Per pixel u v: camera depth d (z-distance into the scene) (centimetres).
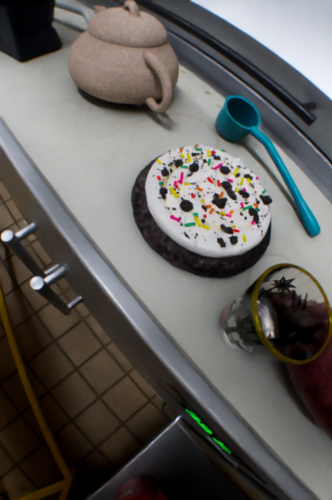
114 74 14.6
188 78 23.1
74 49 14.1
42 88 17.1
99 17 12.4
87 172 15.5
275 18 18.1
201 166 15.2
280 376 14.7
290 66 19.6
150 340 14.6
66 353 90.6
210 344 14.1
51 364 87.6
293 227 19.3
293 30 18.0
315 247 19.3
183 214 13.4
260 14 18.5
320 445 13.9
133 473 62.6
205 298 15.0
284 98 19.4
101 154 16.3
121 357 96.2
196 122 20.4
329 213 21.6
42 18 15.9
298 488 13.9
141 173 15.1
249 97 25.2
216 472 68.7
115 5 26.7
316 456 13.6
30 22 15.5
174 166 14.9
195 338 14.0
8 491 66.7
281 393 14.4
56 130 16.0
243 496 67.9
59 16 22.6
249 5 18.5
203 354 13.8
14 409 78.0
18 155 16.0
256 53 20.9
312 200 21.4
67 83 18.1
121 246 14.5
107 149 16.6
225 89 26.6
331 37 16.8
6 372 81.3
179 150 15.1
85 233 14.6
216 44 19.8
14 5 13.0
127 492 53.7
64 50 19.8
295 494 13.7
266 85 19.7
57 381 86.2
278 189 20.3
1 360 82.1
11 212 101.0
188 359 14.0
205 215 13.7
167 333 13.9
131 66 14.4
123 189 15.8
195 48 25.1
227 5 19.3
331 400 9.7
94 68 14.2
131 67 14.5
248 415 13.4
